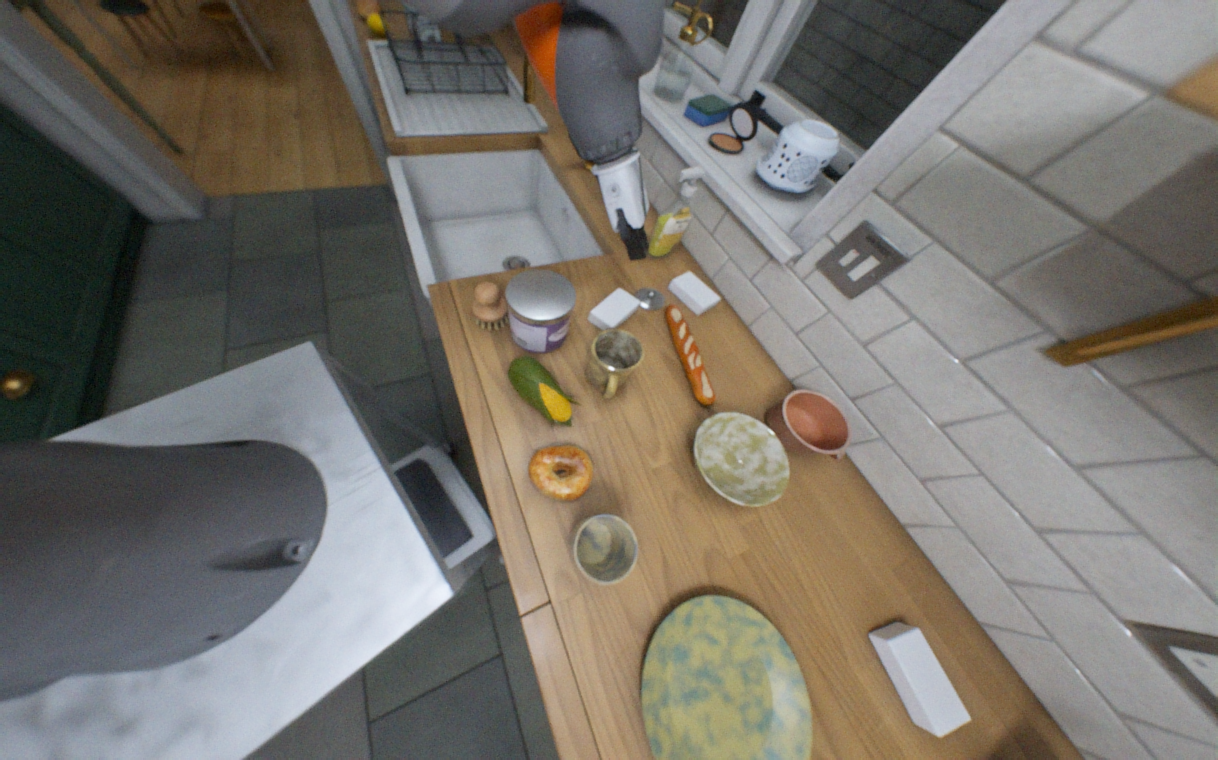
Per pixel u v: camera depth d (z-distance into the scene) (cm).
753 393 60.3
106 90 210.8
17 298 104.1
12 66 110.7
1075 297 30.8
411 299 165.8
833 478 54.2
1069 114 28.3
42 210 118.6
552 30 33.2
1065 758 40.1
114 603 21.9
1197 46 23.1
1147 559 31.6
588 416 53.1
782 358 62.7
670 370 60.1
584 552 43.0
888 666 41.4
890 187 40.6
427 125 86.3
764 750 35.8
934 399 43.0
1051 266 31.5
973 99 32.7
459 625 105.6
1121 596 33.7
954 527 45.5
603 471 49.1
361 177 206.0
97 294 126.7
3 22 107.2
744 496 46.3
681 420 55.3
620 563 37.7
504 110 96.3
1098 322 30.1
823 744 37.4
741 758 35.3
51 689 28.7
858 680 40.9
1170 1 23.4
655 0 31.5
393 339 153.0
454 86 98.3
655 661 37.6
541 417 51.8
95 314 123.7
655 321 65.5
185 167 187.6
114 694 29.1
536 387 48.1
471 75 104.2
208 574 27.1
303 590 34.5
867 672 41.4
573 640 38.6
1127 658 34.6
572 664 37.6
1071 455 33.9
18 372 97.5
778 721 37.1
